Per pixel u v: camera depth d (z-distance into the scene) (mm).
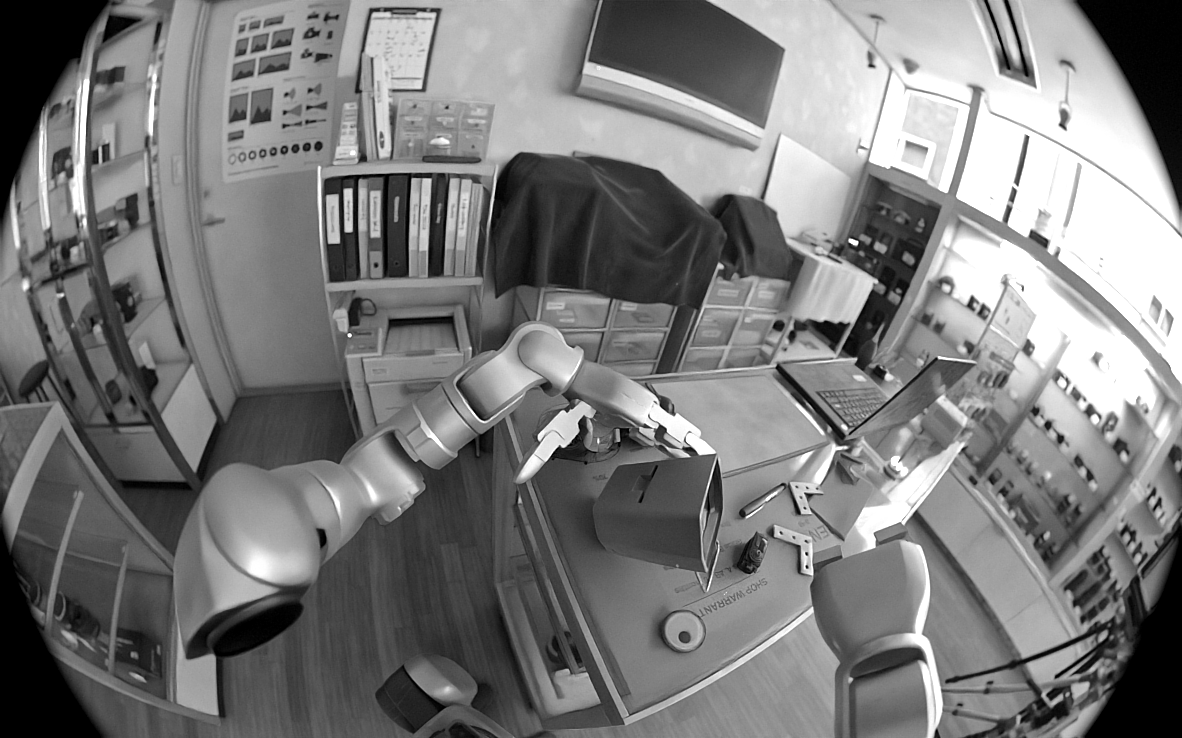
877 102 1484
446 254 1014
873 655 115
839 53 1218
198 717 246
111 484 625
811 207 1803
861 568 180
